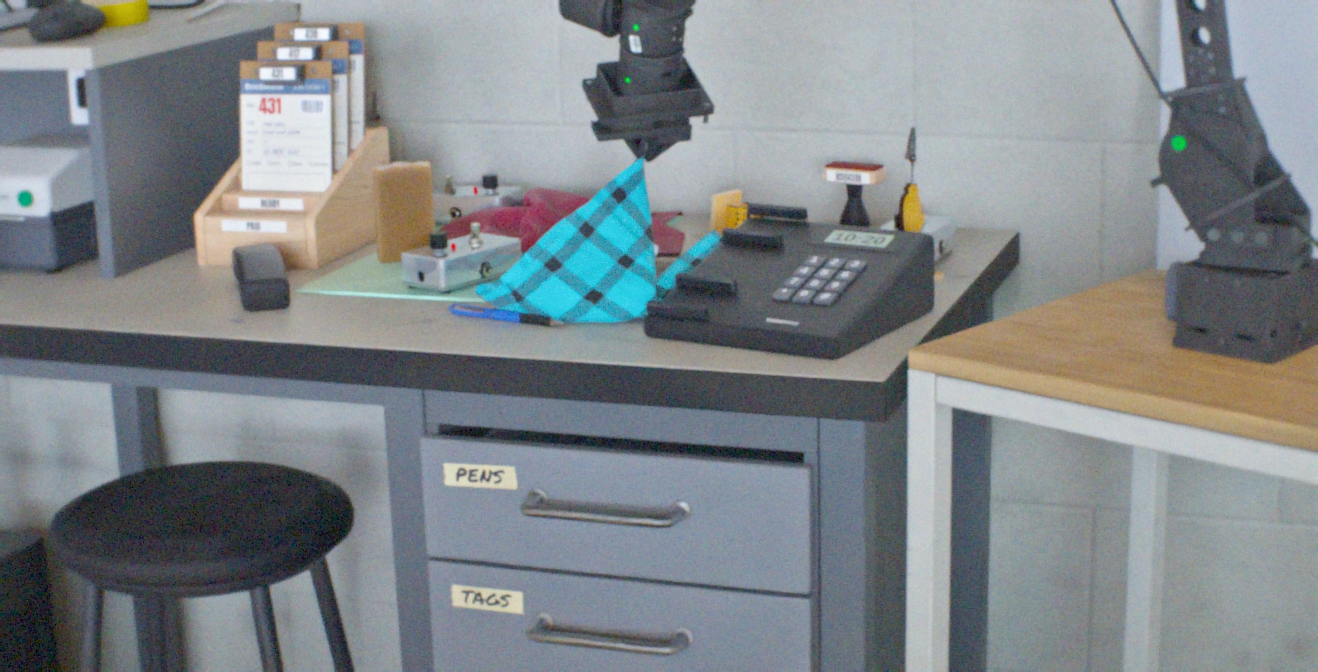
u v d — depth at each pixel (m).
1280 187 1.654
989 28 2.224
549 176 2.435
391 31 2.457
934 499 1.686
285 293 1.989
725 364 1.763
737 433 1.788
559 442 2.113
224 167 2.345
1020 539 2.352
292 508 2.179
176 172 2.251
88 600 2.153
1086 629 2.353
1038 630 2.371
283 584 2.700
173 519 2.152
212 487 2.252
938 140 2.273
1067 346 1.664
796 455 2.111
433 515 1.884
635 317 1.899
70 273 2.186
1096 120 2.210
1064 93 2.214
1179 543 2.291
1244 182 1.592
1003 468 2.339
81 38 2.178
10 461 2.804
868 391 1.706
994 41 2.226
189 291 2.085
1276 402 1.497
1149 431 1.529
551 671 1.883
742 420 1.784
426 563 1.920
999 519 2.354
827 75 2.296
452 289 2.044
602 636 1.857
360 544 2.645
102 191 2.131
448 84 2.449
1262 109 2.057
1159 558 1.973
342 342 1.870
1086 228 2.242
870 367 1.741
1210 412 1.488
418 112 2.471
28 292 2.105
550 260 1.901
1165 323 1.726
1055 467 2.318
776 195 2.350
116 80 2.131
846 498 1.768
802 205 2.343
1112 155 2.213
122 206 2.157
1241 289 1.598
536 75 2.410
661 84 1.876
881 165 2.200
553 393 1.801
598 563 1.840
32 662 2.616
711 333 1.818
